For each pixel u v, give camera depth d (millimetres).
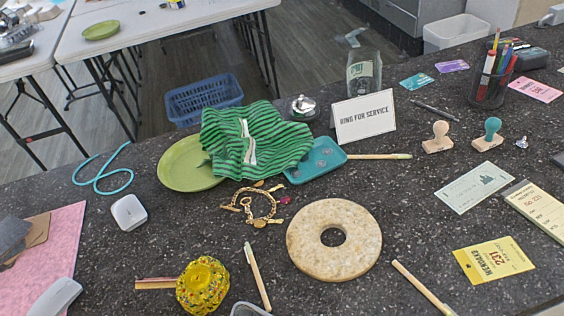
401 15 2648
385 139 866
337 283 623
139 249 742
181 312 628
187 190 803
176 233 757
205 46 3585
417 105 941
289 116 993
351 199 751
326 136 881
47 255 763
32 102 3302
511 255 607
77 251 763
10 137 2914
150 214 808
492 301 560
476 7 2389
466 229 659
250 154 849
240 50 3397
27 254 773
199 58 3410
